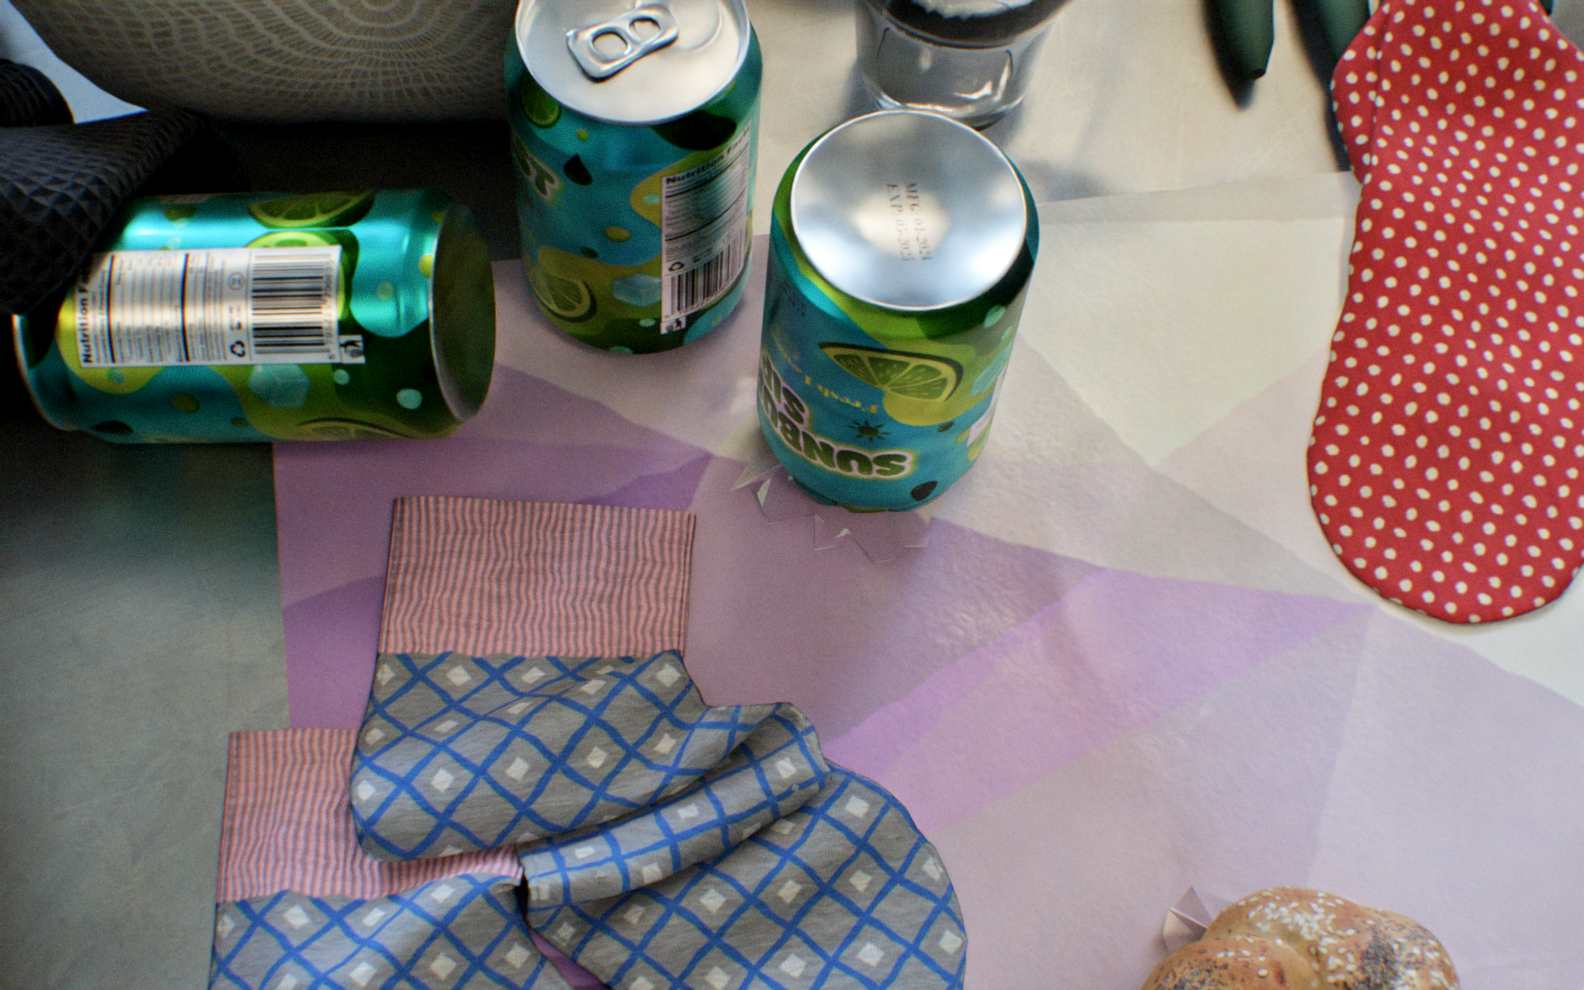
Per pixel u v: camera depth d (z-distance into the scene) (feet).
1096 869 2.095
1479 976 2.074
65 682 2.118
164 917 2.031
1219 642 2.201
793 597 2.194
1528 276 2.369
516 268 2.332
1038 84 2.471
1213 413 2.308
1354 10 2.459
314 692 2.126
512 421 2.258
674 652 2.083
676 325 2.235
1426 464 2.277
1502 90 2.465
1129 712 2.164
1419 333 2.318
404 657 2.138
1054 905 2.077
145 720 2.107
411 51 2.213
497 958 2.013
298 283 2.019
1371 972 1.971
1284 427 2.305
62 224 2.025
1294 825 2.126
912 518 2.232
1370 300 2.345
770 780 2.042
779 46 2.473
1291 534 2.255
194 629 2.148
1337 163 2.450
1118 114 2.461
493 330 2.197
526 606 2.166
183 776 2.087
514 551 2.190
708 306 2.237
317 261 2.022
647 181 2.016
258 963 1.996
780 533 2.221
